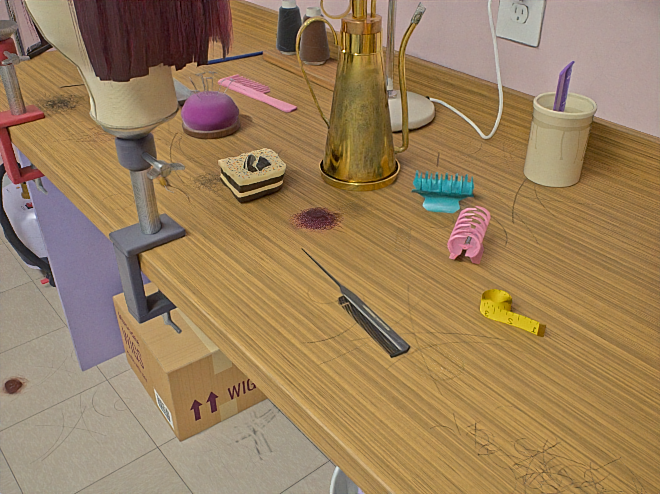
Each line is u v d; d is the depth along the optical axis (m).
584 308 0.713
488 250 0.807
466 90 1.158
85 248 1.727
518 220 0.865
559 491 0.522
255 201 0.911
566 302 0.721
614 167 0.989
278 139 1.082
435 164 1.003
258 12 1.568
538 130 0.914
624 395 0.607
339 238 0.832
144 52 0.633
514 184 0.948
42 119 1.158
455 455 0.552
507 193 0.926
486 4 1.086
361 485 0.559
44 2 0.612
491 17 0.981
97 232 1.730
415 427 0.577
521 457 0.550
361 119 0.888
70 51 0.655
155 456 1.640
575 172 0.931
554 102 0.875
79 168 0.998
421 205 0.900
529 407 0.595
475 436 0.568
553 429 0.574
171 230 0.829
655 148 0.929
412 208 0.893
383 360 0.647
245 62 1.413
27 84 1.307
